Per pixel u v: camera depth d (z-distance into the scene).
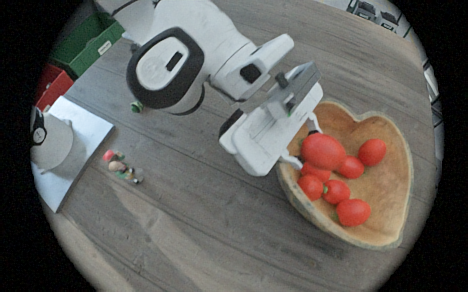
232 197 0.442
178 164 0.474
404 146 0.350
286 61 0.649
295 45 0.692
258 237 0.405
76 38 1.286
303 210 0.310
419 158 0.498
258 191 0.450
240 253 0.389
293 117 0.279
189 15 0.220
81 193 0.429
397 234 0.273
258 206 0.434
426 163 0.490
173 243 0.393
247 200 0.440
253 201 0.439
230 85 0.245
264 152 0.249
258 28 0.732
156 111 0.542
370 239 0.304
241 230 0.410
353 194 0.427
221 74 0.241
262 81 0.252
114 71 0.613
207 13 0.223
